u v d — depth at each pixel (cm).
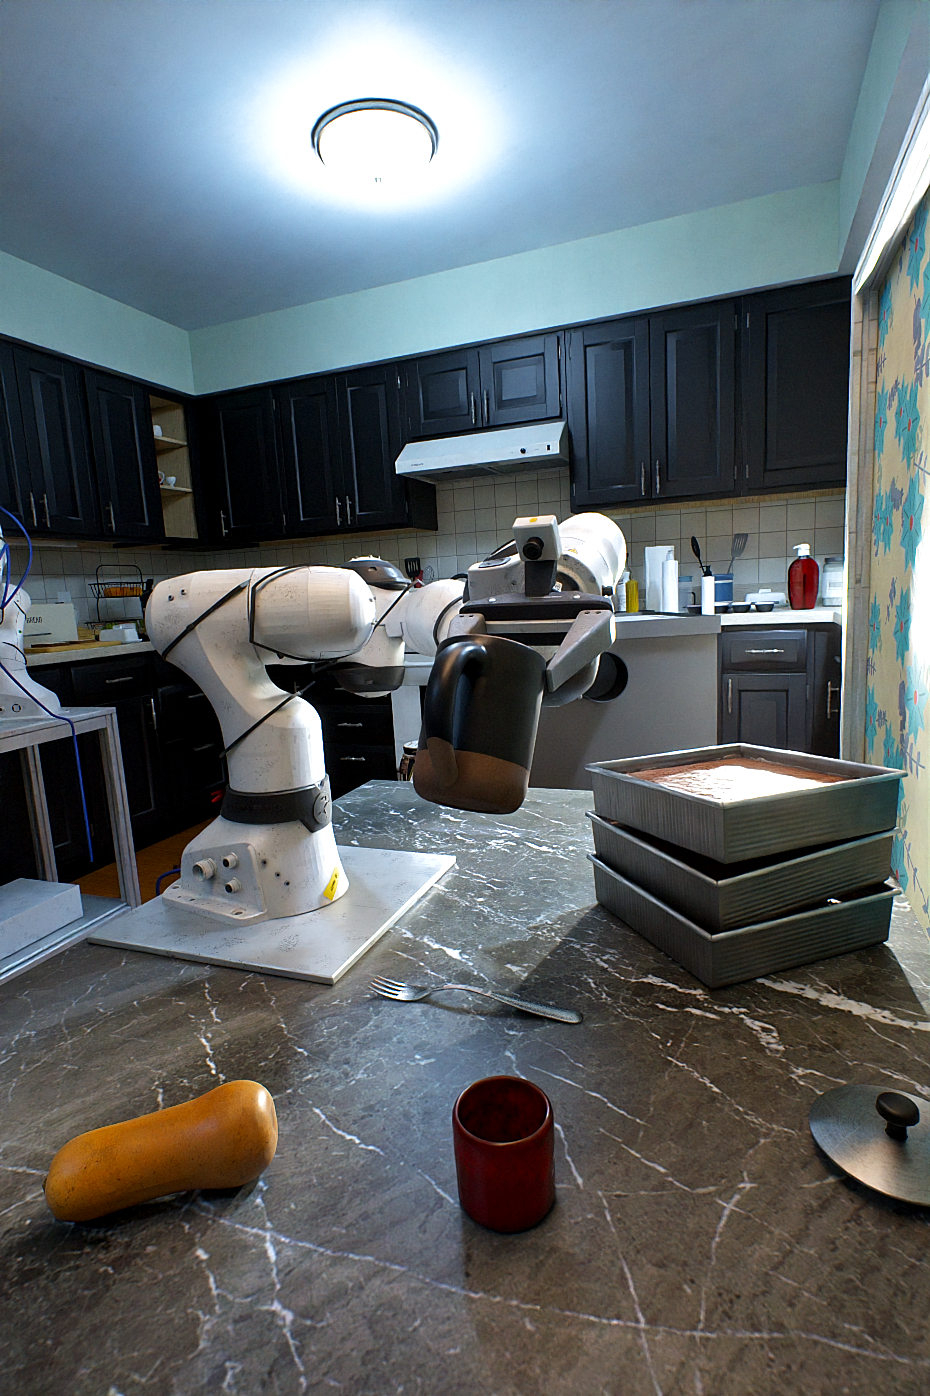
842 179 247.8
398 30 177.1
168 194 242.0
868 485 100.2
